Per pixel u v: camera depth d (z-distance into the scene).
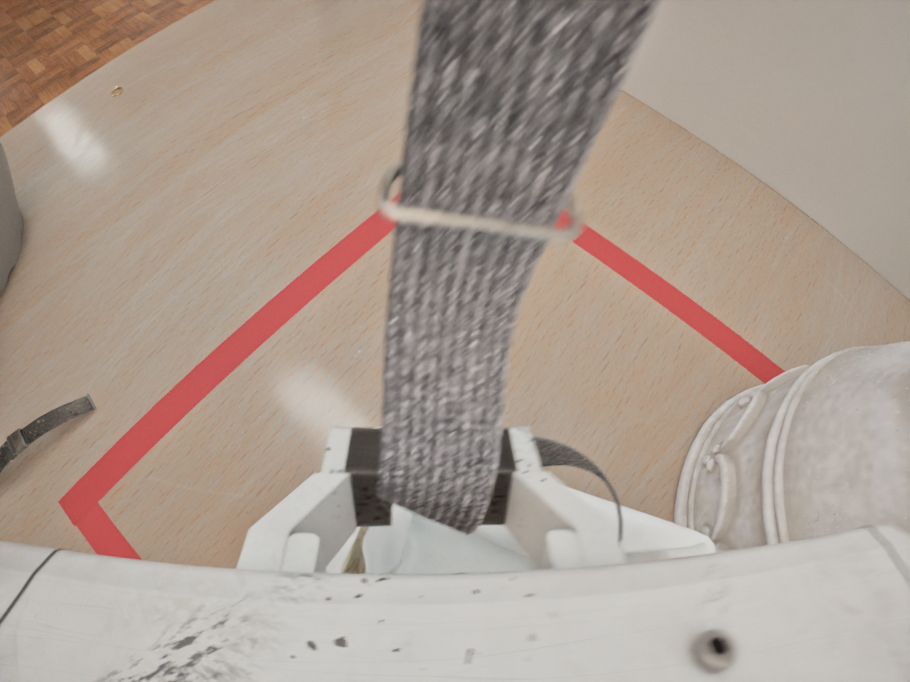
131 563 0.071
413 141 0.051
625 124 0.642
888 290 0.564
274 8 0.721
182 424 0.437
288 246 0.524
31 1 1.931
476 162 0.054
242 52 0.666
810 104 0.499
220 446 0.431
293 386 0.460
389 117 0.615
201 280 0.500
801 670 0.058
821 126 0.507
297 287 0.503
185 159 0.570
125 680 0.054
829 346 0.519
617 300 0.522
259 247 0.521
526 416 0.463
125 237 0.518
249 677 0.057
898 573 0.070
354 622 0.066
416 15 0.723
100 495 0.401
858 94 0.449
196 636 0.061
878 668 0.056
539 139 0.050
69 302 0.480
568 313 0.511
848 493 0.259
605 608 0.069
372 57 0.669
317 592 0.070
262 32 0.689
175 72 0.644
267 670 0.059
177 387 0.450
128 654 0.057
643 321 0.514
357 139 0.596
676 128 0.649
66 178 0.552
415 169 0.055
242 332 0.479
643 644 0.064
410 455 0.081
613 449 0.454
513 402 0.468
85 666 0.054
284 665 0.060
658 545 0.289
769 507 0.312
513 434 0.117
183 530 0.398
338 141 0.593
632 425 0.465
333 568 0.276
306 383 0.462
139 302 0.485
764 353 0.508
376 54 0.672
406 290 0.072
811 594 0.068
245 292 0.498
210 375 0.458
